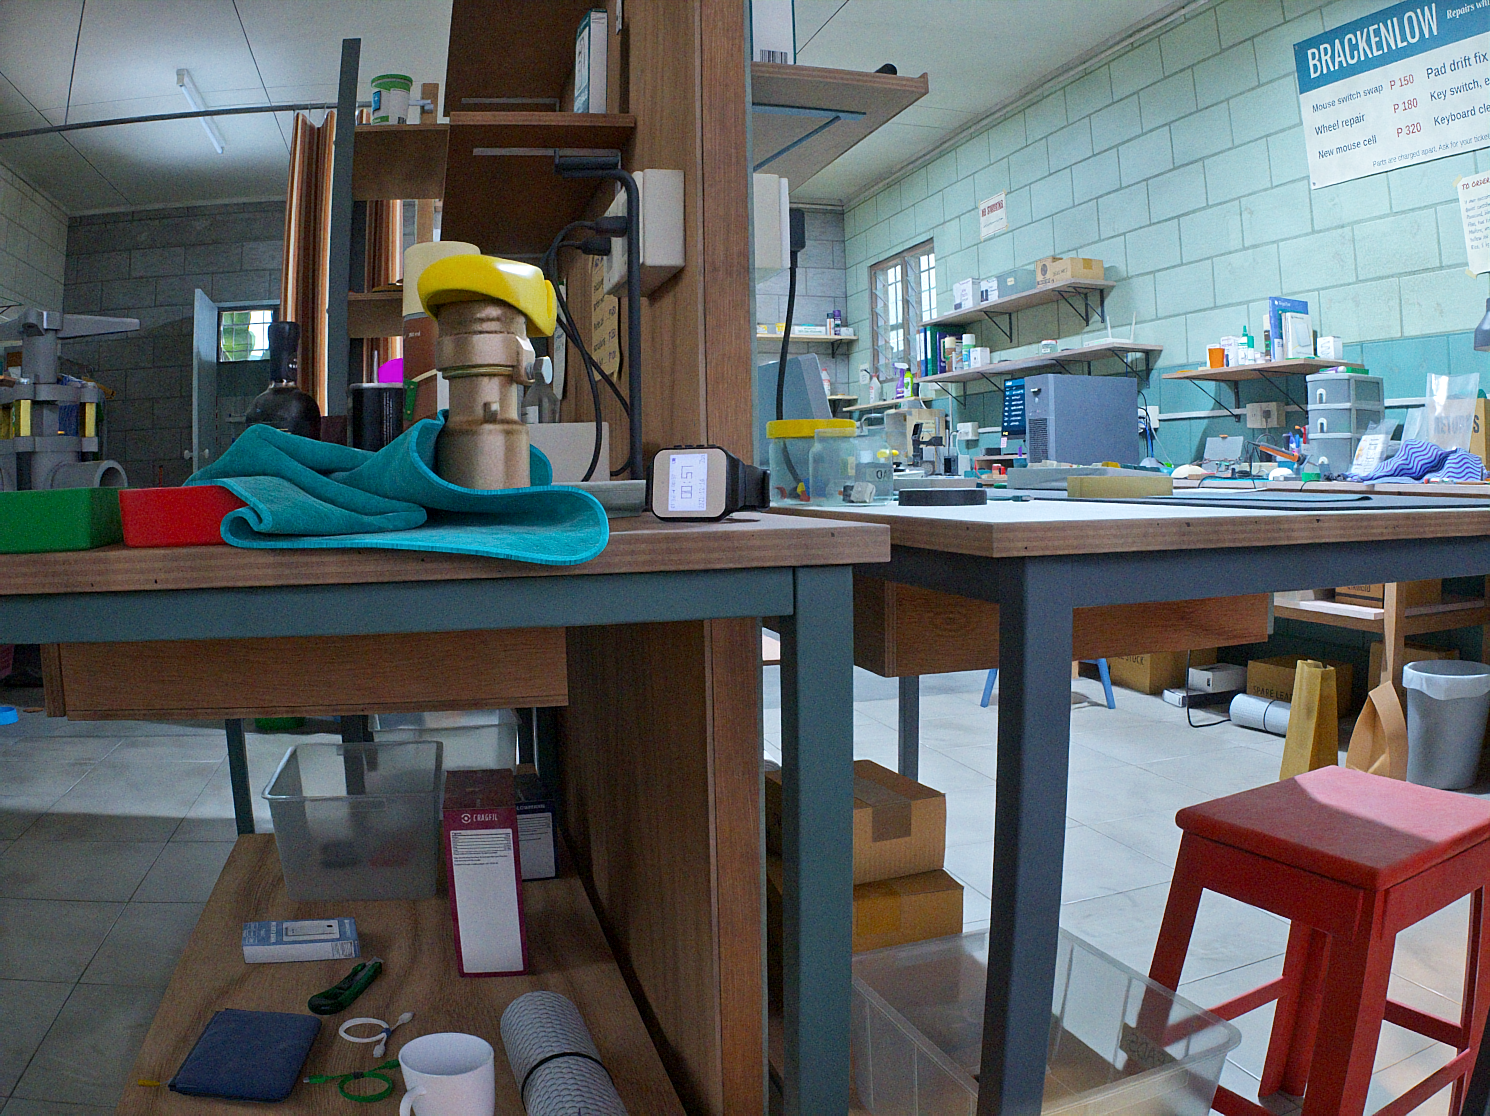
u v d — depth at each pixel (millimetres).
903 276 6956
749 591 558
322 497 549
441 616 520
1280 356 3491
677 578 549
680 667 1049
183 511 492
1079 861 2193
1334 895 853
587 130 1185
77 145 5109
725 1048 980
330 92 4983
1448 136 2759
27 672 4098
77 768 2869
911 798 1261
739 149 937
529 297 605
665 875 1163
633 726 1306
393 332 2407
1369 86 3056
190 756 3098
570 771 1948
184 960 1303
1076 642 1142
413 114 5476
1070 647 615
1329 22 3182
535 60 1659
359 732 1984
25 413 593
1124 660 4022
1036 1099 632
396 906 1567
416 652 995
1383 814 950
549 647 1026
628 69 1229
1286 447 3297
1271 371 3511
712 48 926
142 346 6630
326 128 3290
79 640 474
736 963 977
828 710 571
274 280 6845
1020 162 5406
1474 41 2563
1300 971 1173
